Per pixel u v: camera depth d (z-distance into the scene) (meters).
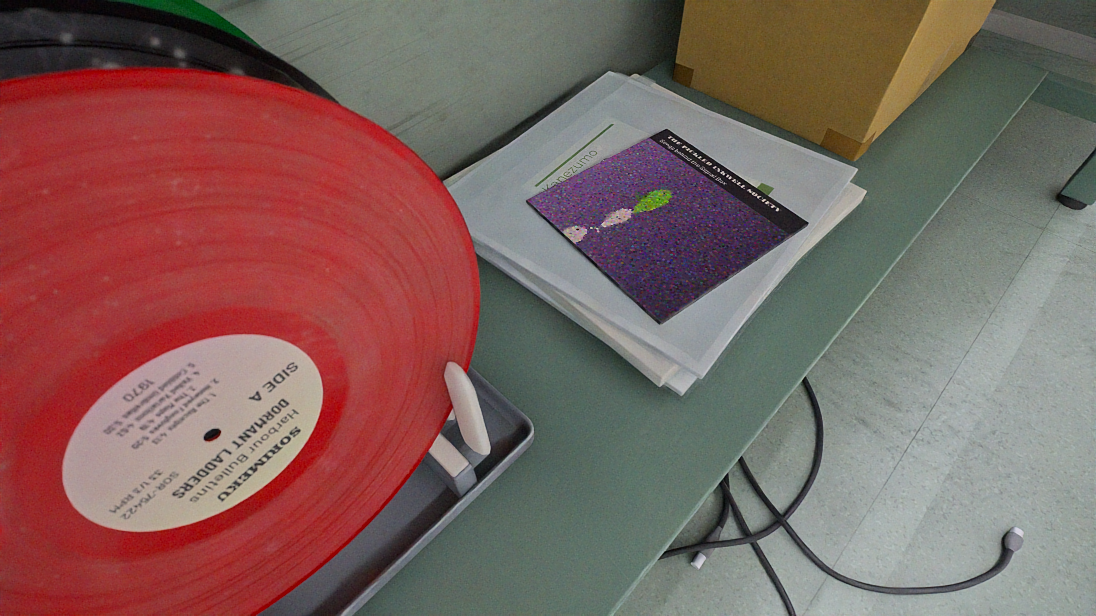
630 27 0.754
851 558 0.524
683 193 0.545
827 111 0.613
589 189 0.551
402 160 0.248
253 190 0.207
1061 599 0.500
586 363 0.471
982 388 0.630
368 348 0.289
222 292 0.217
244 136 0.196
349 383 0.291
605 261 0.493
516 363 0.472
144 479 0.232
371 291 0.271
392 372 0.311
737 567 0.521
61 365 0.189
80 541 0.225
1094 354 0.654
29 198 0.162
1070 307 0.696
